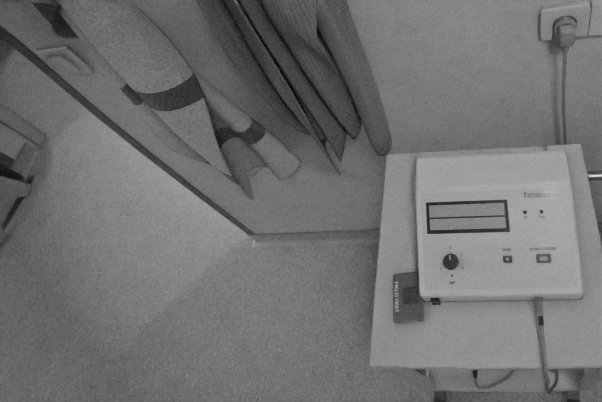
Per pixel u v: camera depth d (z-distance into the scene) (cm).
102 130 241.2
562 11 82.3
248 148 118.4
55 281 193.1
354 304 166.0
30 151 237.4
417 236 93.8
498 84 101.2
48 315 184.5
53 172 230.4
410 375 108.8
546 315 89.1
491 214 91.6
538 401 138.1
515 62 95.2
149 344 170.0
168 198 208.0
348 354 156.5
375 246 177.1
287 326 165.7
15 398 169.3
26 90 274.1
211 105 98.9
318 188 146.5
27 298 191.0
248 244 187.6
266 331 165.9
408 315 92.5
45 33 93.6
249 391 154.5
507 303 91.7
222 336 167.5
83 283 190.1
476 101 106.5
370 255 175.4
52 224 211.2
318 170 136.8
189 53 96.9
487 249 90.3
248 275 179.8
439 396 135.9
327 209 159.3
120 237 200.4
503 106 107.6
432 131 117.6
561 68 96.1
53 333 179.6
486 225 91.3
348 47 75.2
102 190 217.7
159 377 162.2
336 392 150.0
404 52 94.0
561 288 86.1
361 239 179.0
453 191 94.3
